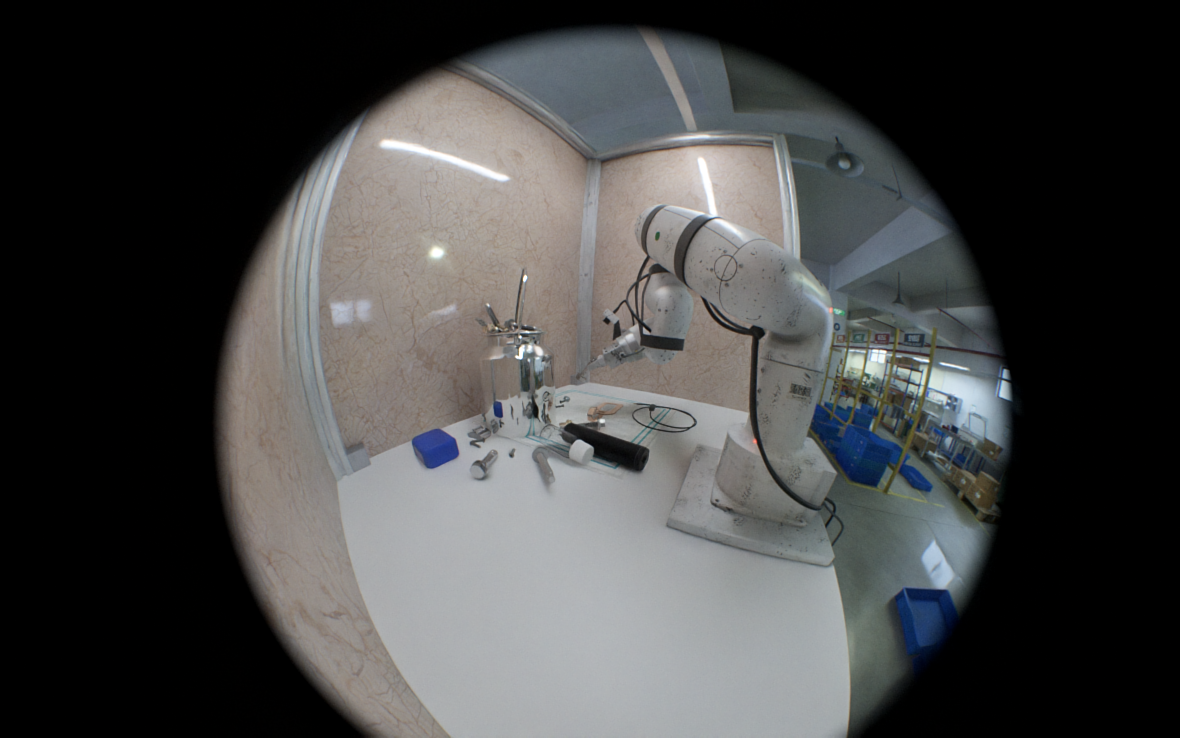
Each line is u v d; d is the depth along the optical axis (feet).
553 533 0.736
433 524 0.667
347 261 0.523
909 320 7.354
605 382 2.879
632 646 0.393
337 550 0.326
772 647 0.328
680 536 0.746
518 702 0.231
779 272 0.386
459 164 0.759
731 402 2.235
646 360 2.536
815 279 0.439
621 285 2.358
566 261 2.158
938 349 6.980
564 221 1.904
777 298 0.425
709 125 2.573
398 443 1.146
